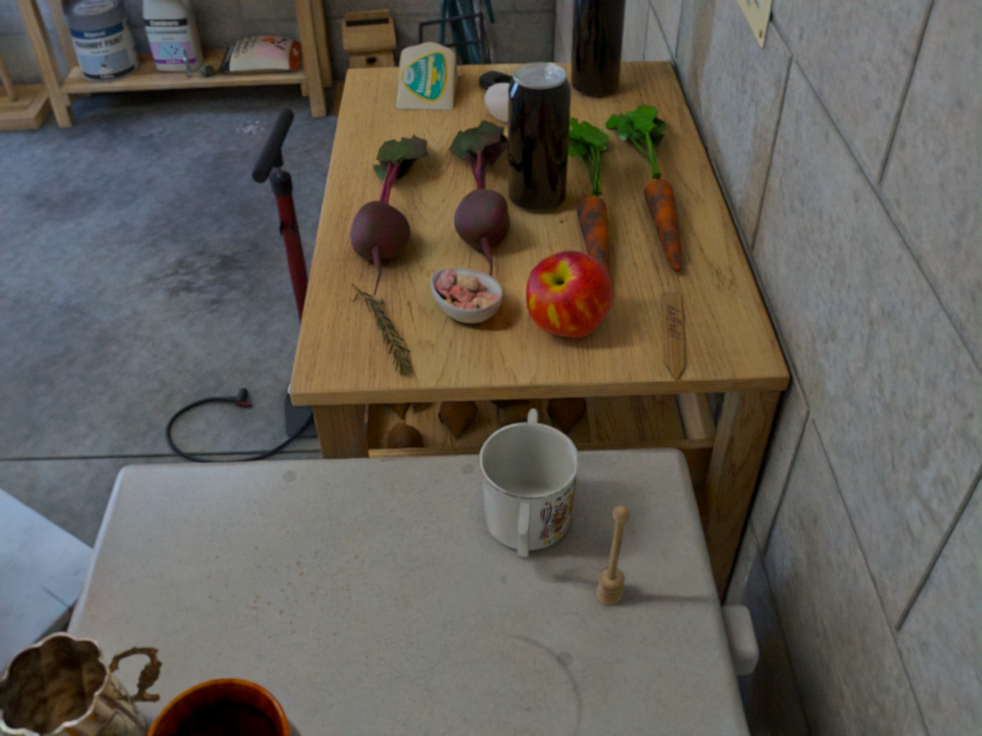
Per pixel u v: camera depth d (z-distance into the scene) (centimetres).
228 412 207.4
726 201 106.5
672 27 131.1
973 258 53.2
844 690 74.7
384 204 96.2
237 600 74.3
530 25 311.0
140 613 73.4
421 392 84.8
